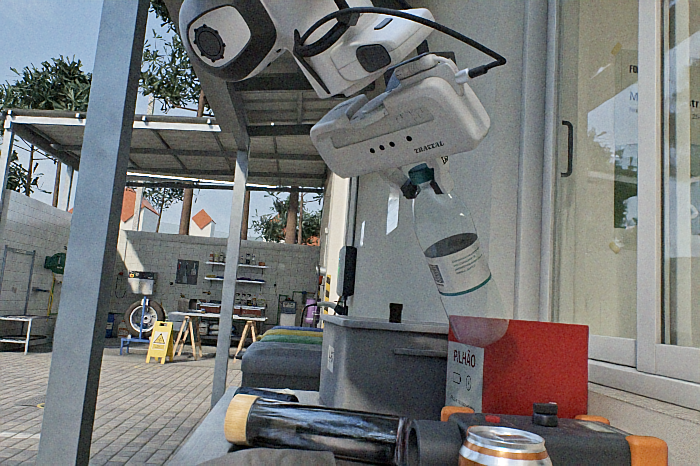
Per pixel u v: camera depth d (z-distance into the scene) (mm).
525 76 1271
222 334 4634
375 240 3164
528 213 1225
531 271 1208
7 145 8180
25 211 8727
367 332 894
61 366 1457
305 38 475
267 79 3851
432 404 897
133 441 3861
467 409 661
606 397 732
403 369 896
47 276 9689
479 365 725
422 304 1845
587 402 714
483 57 1407
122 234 12509
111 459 3411
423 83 480
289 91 3879
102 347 1553
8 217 8241
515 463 375
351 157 598
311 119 5033
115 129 1550
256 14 483
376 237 3132
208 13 490
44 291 9193
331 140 600
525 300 1199
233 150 10240
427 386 899
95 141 1540
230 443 757
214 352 10469
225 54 510
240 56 505
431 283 1746
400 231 2381
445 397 854
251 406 748
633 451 560
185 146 9978
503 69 1296
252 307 11916
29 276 9042
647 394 740
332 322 1007
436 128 501
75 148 9771
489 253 1236
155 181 12805
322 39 467
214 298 12523
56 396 1447
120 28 1588
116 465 3301
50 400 1444
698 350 672
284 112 4769
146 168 11334
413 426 611
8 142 8187
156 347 8273
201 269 12577
